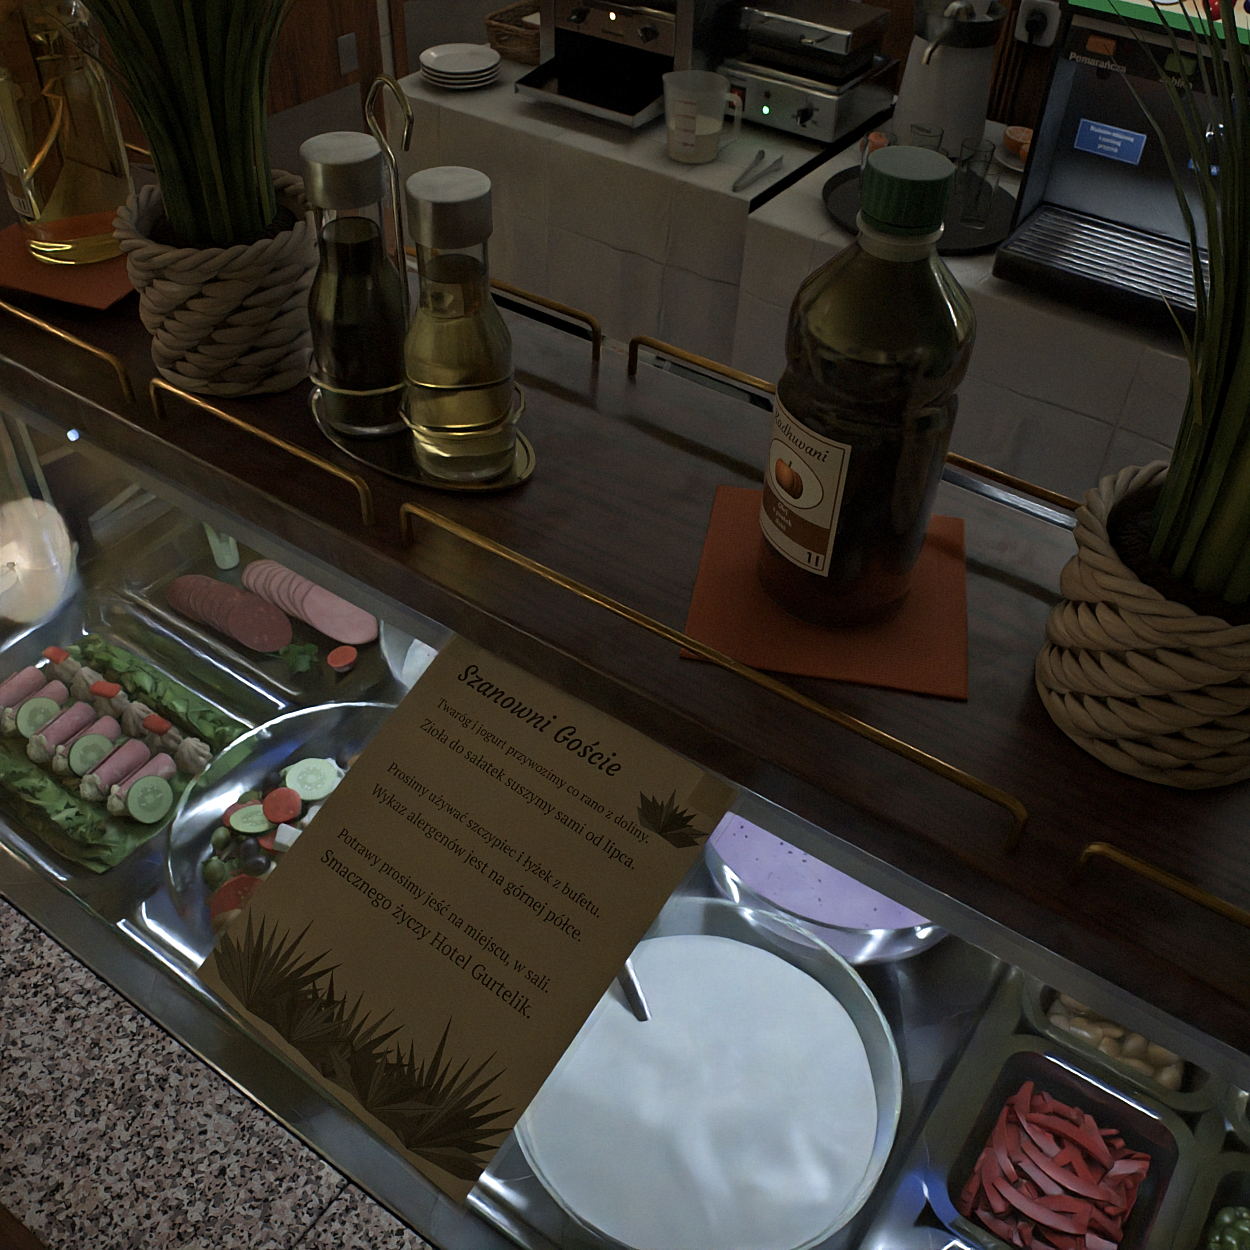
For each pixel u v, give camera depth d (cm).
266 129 74.8
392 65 438.7
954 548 70.7
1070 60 190.9
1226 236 48.2
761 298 225.7
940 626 65.9
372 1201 84.1
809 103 236.5
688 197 230.9
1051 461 210.0
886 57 247.5
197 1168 85.2
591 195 242.8
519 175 249.8
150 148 72.5
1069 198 207.7
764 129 248.5
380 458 75.1
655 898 61.1
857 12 237.7
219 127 70.8
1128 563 56.0
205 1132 87.1
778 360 231.8
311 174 66.4
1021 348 201.4
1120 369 194.0
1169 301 188.0
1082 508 57.2
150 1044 91.9
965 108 232.3
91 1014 93.5
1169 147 193.9
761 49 242.3
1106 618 55.0
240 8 64.1
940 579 68.7
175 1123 87.5
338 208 67.2
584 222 247.3
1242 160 45.6
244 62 68.8
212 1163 85.5
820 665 63.4
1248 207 49.2
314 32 361.1
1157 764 57.2
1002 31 248.4
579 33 258.6
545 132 244.1
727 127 248.6
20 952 97.1
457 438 70.5
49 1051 91.1
